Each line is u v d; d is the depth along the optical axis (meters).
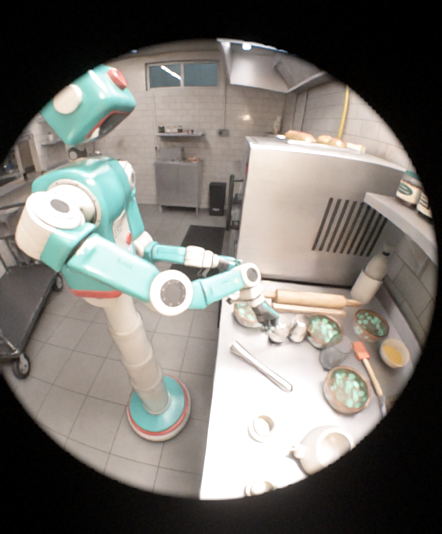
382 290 0.776
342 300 0.712
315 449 0.342
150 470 0.939
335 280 0.870
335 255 0.796
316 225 0.733
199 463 0.987
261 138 0.996
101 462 0.934
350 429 0.423
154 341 1.624
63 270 0.418
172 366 1.461
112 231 0.409
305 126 1.908
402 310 0.667
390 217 0.474
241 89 2.751
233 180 0.847
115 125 0.350
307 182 0.647
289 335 0.636
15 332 1.271
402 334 0.630
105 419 1.143
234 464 0.383
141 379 0.802
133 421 1.053
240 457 0.395
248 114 2.955
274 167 0.635
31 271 1.834
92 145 3.461
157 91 2.886
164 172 3.297
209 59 2.548
